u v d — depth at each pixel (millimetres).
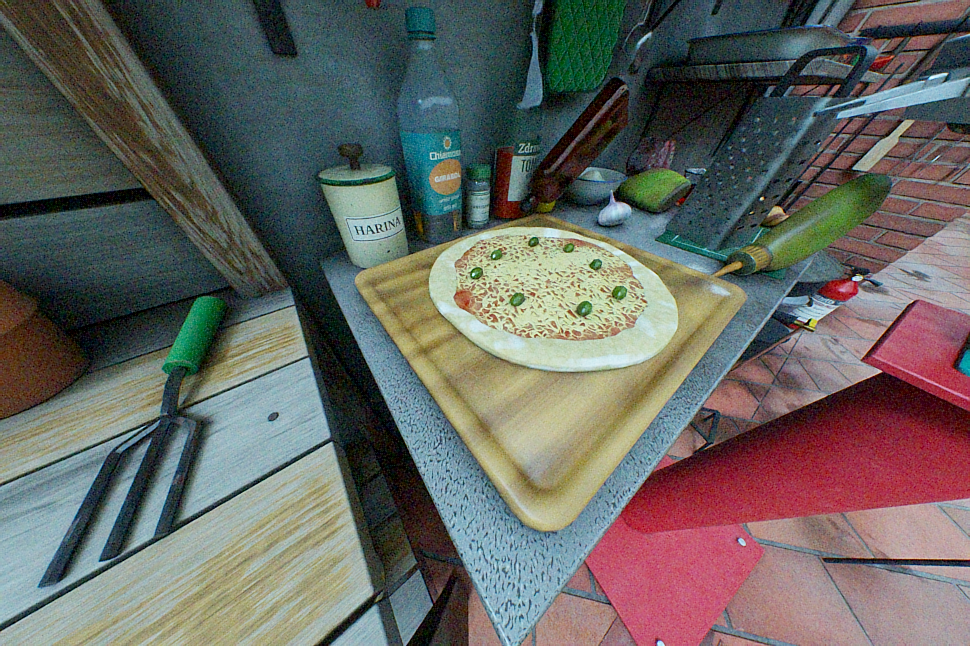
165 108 211
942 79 226
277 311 315
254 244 301
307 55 280
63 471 182
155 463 186
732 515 498
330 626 129
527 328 229
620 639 638
